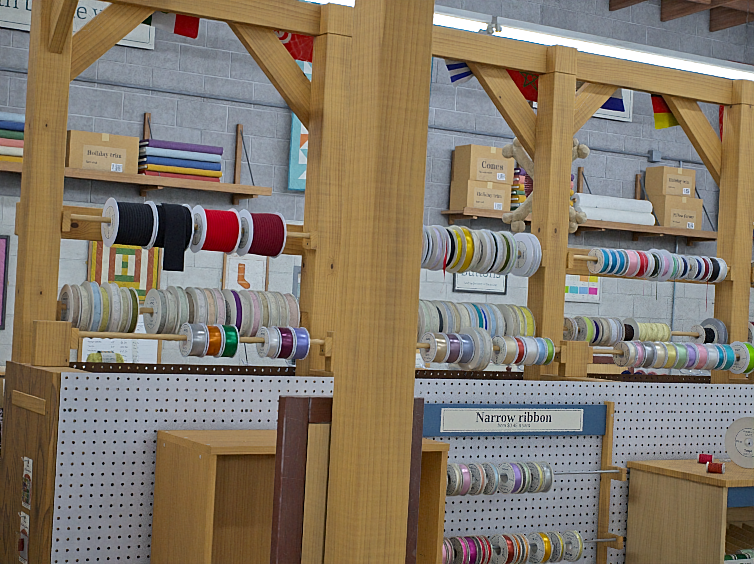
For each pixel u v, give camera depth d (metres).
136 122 9.412
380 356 1.868
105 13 3.547
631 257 4.357
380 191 1.865
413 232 1.894
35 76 3.371
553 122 4.220
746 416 4.226
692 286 12.192
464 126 10.860
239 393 3.311
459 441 3.656
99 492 3.128
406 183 1.887
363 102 1.896
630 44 8.750
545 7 11.273
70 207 3.505
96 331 3.453
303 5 3.810
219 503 3.275
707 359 4.370
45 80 3.376
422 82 1.898
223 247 3.610
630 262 4.350
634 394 3.982
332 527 1.907
